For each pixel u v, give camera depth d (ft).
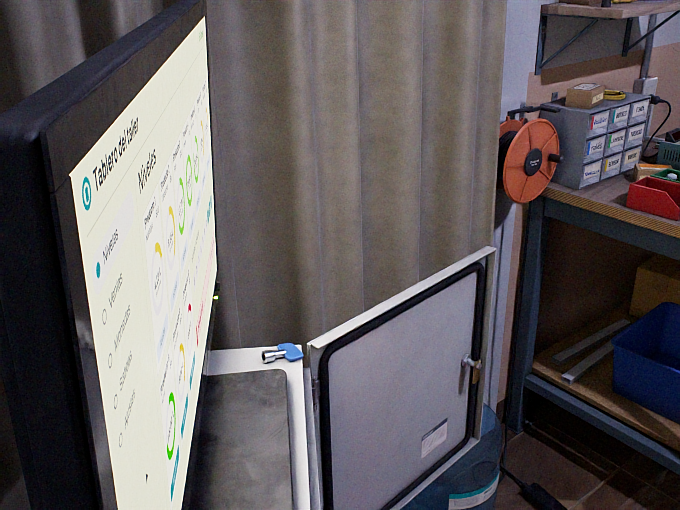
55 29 2.900
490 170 5.012
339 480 3.135
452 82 4.470
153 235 1.233
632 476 6.395
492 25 4.581
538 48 5.423
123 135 0.984
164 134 1.378
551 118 5.650
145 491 1.129
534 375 6.699
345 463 3.129
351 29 3.739
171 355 1.446
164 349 1.350
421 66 4.168
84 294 0.754
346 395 2.973
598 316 7.742
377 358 3.063
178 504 1.532
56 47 2.903
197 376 1.966
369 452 3.252
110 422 0.885
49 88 0.808
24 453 0.942
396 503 3.544
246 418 2.178
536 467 6.532
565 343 7.101
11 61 2.780
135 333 1.057
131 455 1.017
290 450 2.045
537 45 5.419
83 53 3.052
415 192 4.490
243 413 2.202
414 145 4.340
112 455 0.895
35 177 0.647
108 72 0.943
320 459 2.975
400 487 3.580
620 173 5.991
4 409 3.210
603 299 7.678
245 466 1.978
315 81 3.784
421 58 4.144
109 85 0.885
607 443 6.817
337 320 4.500
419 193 4.537
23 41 2.740
